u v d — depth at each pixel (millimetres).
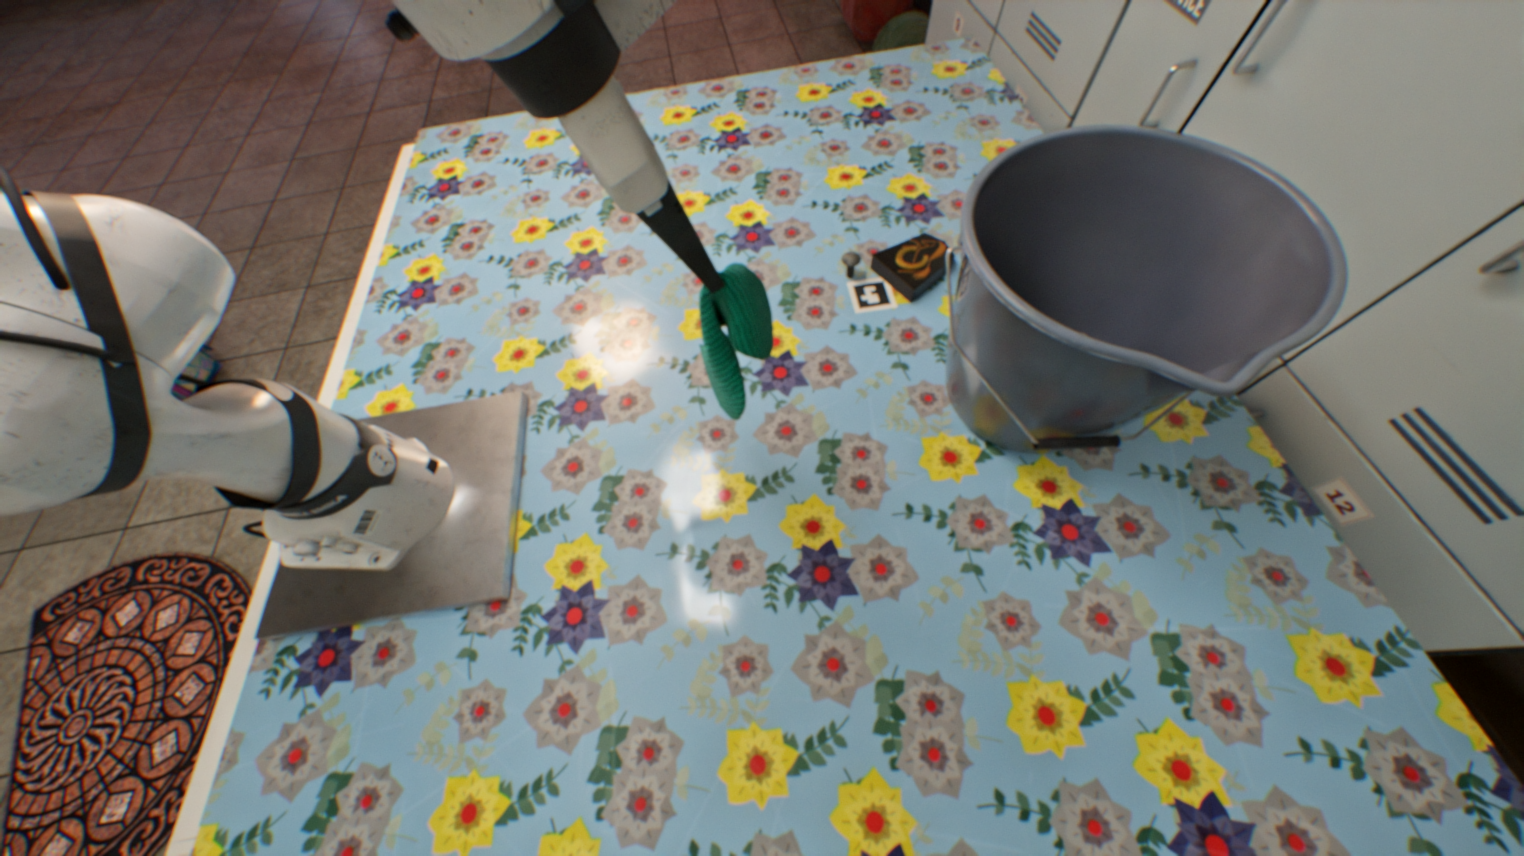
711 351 438
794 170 937
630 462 671
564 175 988
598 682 545
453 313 831
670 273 834
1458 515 565
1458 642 588
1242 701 490
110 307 341
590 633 570
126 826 1119
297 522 542
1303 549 551
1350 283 620
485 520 628
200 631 1318
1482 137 493
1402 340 581
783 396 701
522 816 492
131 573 1413
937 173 900
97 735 1214
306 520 537
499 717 536
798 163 946
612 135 238
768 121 1019
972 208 457
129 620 1347
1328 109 606
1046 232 590
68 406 321
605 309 807
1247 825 446
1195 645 516
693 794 490
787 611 564
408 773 518
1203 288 519
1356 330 622
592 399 725
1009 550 576
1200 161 481
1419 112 532
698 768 500
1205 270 514
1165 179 508
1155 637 522
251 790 522
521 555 621
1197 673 504
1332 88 598
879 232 841
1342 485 672
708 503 634
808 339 745
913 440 652
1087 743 484
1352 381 637
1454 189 518
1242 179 464
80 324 329
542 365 762
